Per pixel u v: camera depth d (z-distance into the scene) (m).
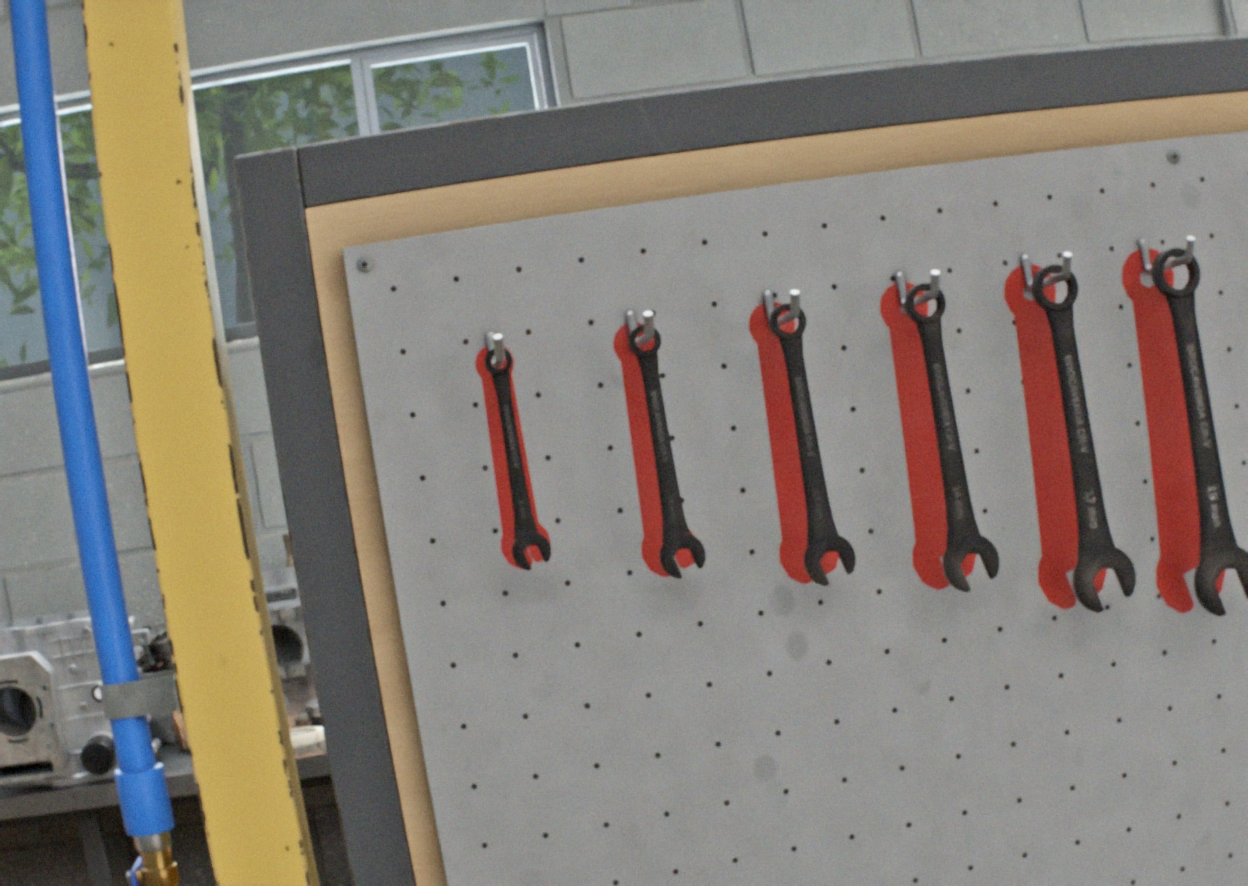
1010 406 1.101
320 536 1.076
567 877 1.077
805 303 1.085
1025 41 3.870
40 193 1.062
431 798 1.088
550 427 1.070
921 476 1.094
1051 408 1.102
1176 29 3.912
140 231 1.052
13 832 3.662
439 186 1.082
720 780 1.086
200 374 1.059
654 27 3.777
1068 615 1.109
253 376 3.701
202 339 1.058
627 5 3.769
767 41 3.805
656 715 1.081
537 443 1.069
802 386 1.034
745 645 1.086
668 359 1.076
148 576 3.686
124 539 3.677
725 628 1.084
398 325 1.058
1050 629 1.108
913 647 1.098
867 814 1.097
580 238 1.069
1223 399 1.118
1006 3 3.864
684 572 1.081
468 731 1.068
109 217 1.050
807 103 1.105
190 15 3.665
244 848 1.068
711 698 1.084
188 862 3.708
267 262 1.069
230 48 3.677
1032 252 1.101
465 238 1.061
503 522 1.067
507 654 1.070
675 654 1.081
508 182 1.085
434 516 1.063
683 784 1.084
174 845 3.704
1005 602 1.104
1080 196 1.103
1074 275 1.051
